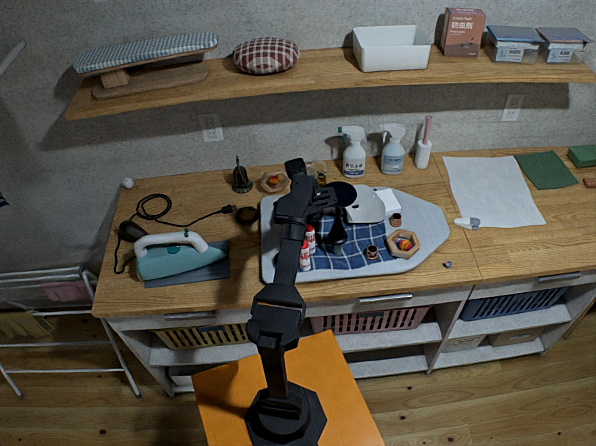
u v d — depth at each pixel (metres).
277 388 0.926
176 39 1.154
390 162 1.541
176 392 1.920
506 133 1.609
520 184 1.531
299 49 1.302
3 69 1.058
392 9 1.215
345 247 1.343
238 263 1.366
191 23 1.203
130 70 1.295
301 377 1.195
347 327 1.743
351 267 1.294
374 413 1.864
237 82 1.193
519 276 1.294
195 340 1.650
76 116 1.172
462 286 1.349
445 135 1.604
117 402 1.933
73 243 1.908
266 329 0.800
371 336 1.717
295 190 0.931
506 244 1.360
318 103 1.463
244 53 1.161
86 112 1.166
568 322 1.721
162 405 1.923
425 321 1.745
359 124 1.543
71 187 1.648
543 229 1.392
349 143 1.607
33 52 1.199
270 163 1.653
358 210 1.408
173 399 1.941
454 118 1.544
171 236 1.254
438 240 1.343
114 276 1.355
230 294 1.295
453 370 1.966
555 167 1.581
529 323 1.702
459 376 1.945
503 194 1.502
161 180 1.634
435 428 1.799
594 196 1.479
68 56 1.228
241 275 1.337
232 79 1.206
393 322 1.654
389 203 1.419
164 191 1.594
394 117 1.528
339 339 1.717
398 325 1.681
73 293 1.771
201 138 1.535
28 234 1.834
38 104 1.343
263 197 1.545
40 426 1.850
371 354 1.986
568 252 1.324
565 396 1.829
